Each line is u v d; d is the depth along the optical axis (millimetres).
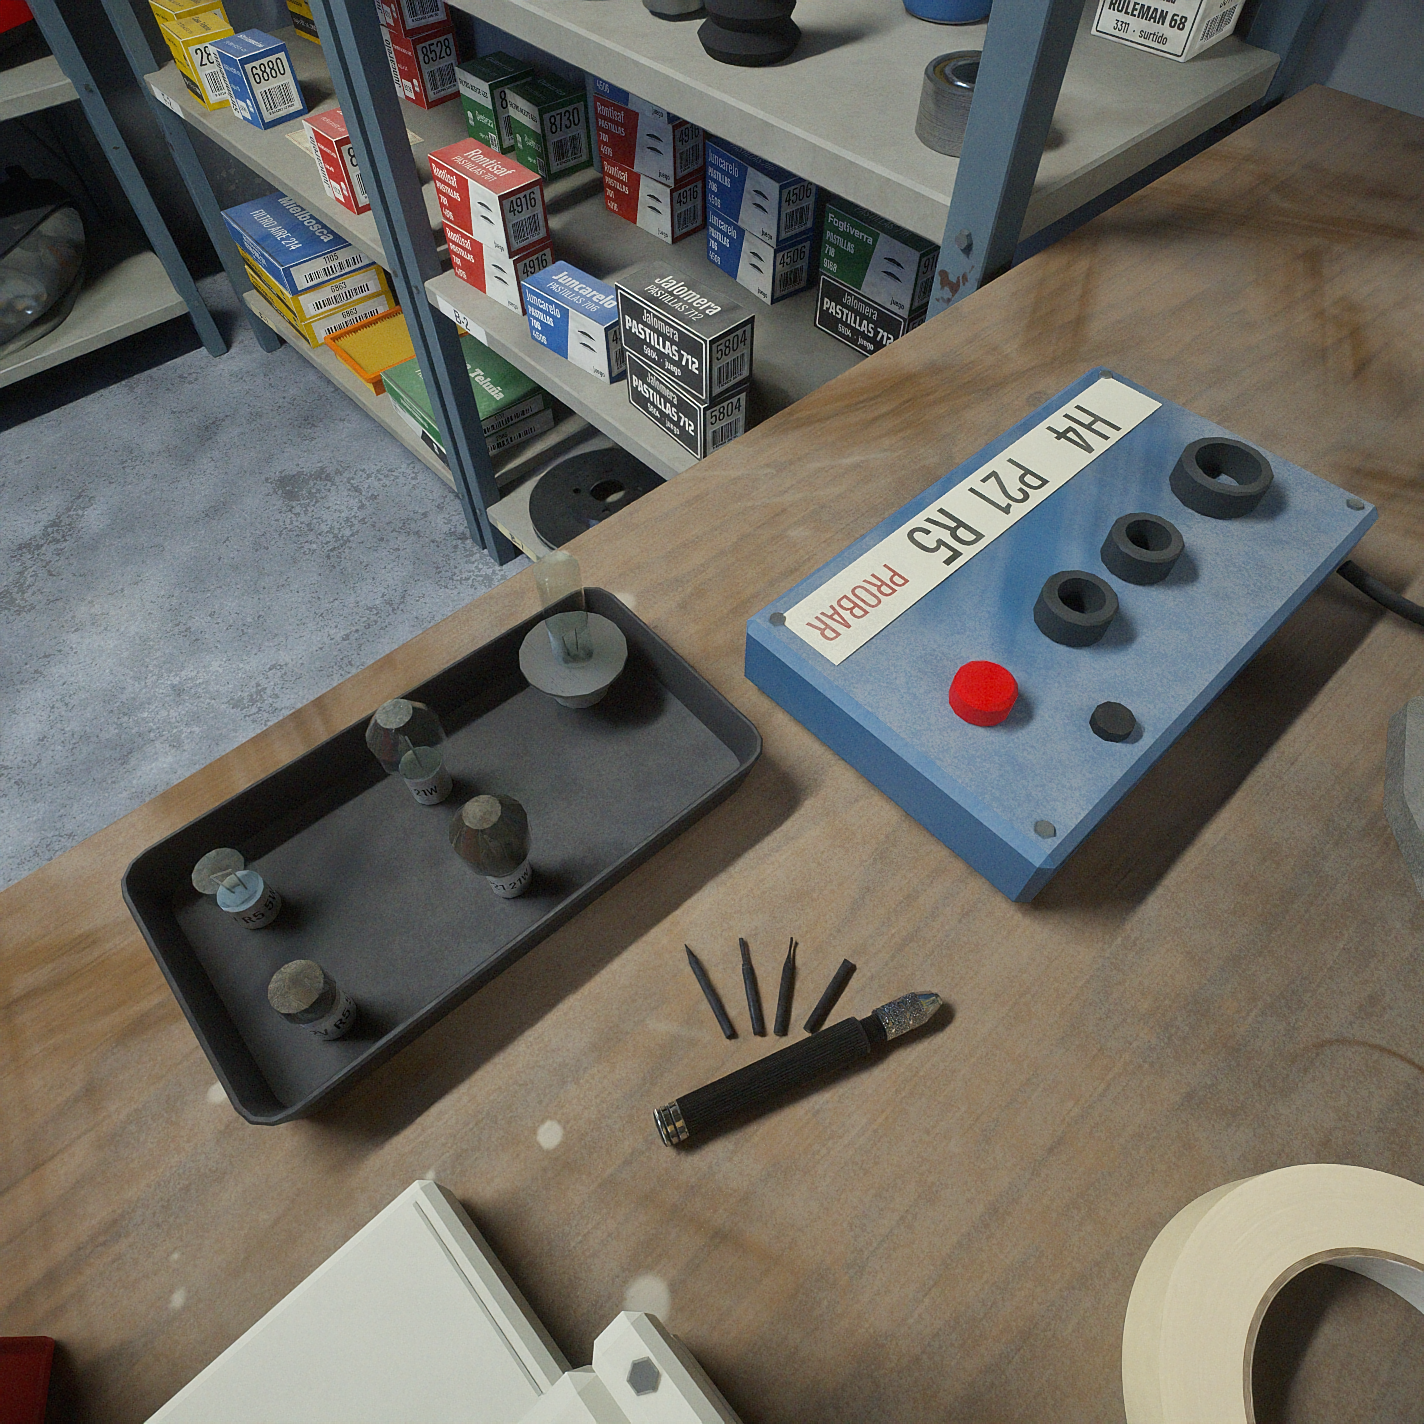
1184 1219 250
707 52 677
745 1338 243
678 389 941
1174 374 488
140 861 297
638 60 680
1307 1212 239
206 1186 264
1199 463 381
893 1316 246
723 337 875
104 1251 255
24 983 298
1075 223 926
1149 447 392
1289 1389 237
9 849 1311
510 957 286
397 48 1435
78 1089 279
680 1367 161
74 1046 286
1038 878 290
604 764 342
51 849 1311
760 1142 271
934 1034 289
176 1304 247
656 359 943
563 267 1072
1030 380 484
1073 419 402
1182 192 602
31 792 1365
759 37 655
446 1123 274
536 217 1073
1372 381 485
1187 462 366
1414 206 592
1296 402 474
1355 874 321
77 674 1493
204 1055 285
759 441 455
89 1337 243
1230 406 472
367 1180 265
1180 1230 245
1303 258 555
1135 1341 236
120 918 311
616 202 1274
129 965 301
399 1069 283
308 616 1566
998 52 480
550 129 1294
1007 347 502
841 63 671
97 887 317
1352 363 494
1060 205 585
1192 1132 273
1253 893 317
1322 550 357
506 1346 217
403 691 366
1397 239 568
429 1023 280
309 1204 261
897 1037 289
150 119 2007
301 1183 264
